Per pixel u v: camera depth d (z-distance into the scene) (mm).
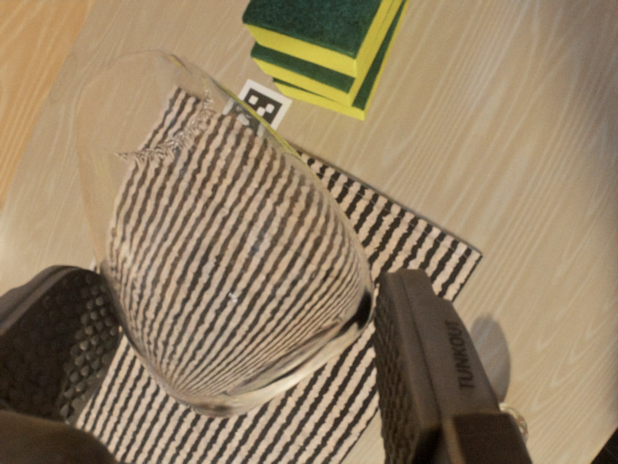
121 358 367
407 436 51
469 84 296
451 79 299
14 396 64
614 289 271
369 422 312
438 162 303
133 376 364
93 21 380
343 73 246
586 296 276
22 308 71
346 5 209
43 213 394
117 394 369
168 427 356
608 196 272
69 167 385
